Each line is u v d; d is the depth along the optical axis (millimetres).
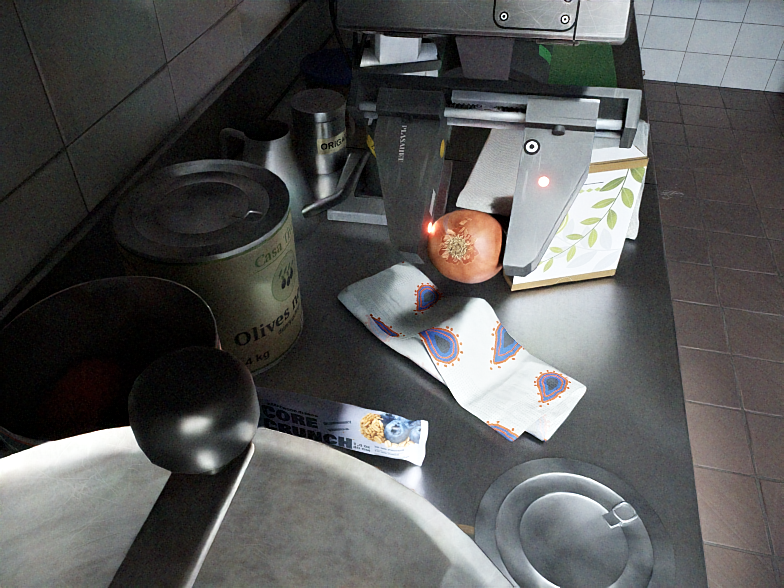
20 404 494
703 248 2274
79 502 220
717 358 1890
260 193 609
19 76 554
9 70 542
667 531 521
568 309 713
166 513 164
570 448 579
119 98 692
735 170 2659
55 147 609
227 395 152
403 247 337
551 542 512
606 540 514
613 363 655
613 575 493
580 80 1095
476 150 967
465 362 635
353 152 961
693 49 3162
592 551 507
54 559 221
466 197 853
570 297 728
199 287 553
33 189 590
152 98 752
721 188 2559
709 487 1577
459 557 191
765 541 1475
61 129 614
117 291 521
